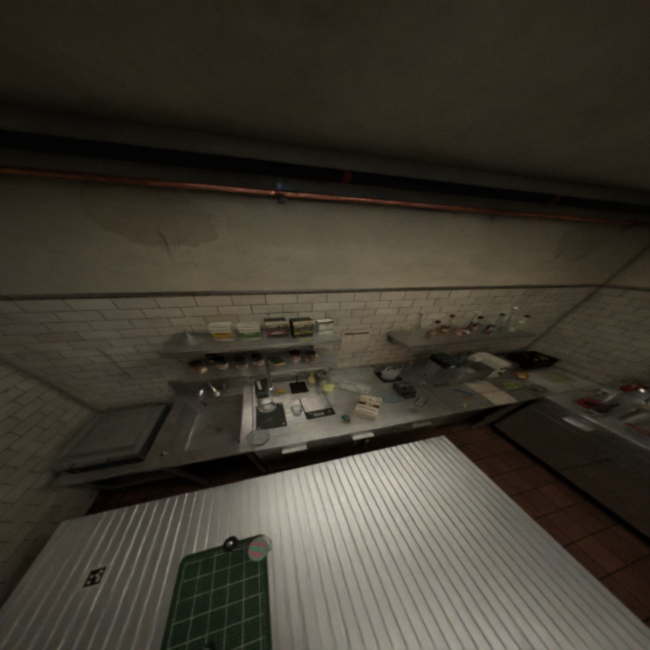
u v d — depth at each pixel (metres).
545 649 0.598
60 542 0.796
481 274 1.204
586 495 1.417
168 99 0.454
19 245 0.676
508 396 1.461
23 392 1.026
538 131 0.542
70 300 0.836
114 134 0.548
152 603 0.663
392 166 0.728
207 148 0.603
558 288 1.460
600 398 1.469
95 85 0.420
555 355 1.877
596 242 1.206
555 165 0.737
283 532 0.838
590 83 0.391
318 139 0.601
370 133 0.566
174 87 0.421
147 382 1.293
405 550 0.794
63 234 0.679
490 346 1.900
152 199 0.660
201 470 1.553
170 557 0.766
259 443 1.068
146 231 0.719
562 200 0.902
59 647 0.588
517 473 1.578
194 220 0.724
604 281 1.514
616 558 1.139
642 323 1.407
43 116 0.506
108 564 0.743
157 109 0.487
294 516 0.889
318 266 0.952
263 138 0.601
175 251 0.784
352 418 1.244
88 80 0.408
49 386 1.147
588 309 1.630
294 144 0.631
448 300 1.312
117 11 0.289
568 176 0.832
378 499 0.958
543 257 1.207
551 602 0.680
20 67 0.381
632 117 0.481
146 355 1.131
